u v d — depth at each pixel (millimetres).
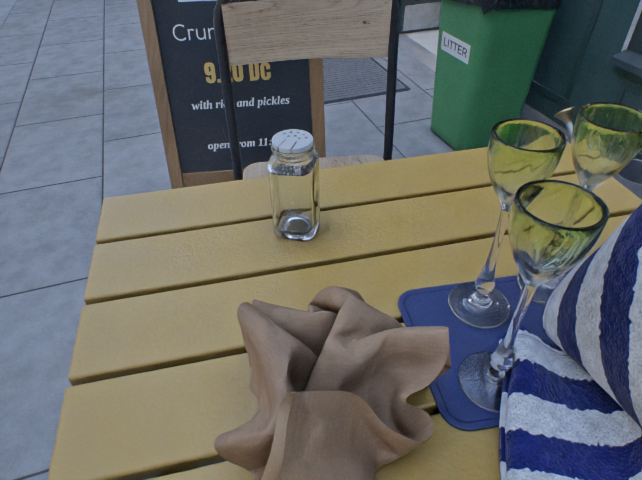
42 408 1150
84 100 2492
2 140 2174
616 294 276
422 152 2044
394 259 474
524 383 323
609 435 310
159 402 358
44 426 1115
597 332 292
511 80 1846
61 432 341
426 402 355
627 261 270
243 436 290
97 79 2706
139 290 448
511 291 437
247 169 1103
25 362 1252
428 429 296
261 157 1533
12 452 1069
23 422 1123
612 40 1652
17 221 1713
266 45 1004
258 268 467
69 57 2982
